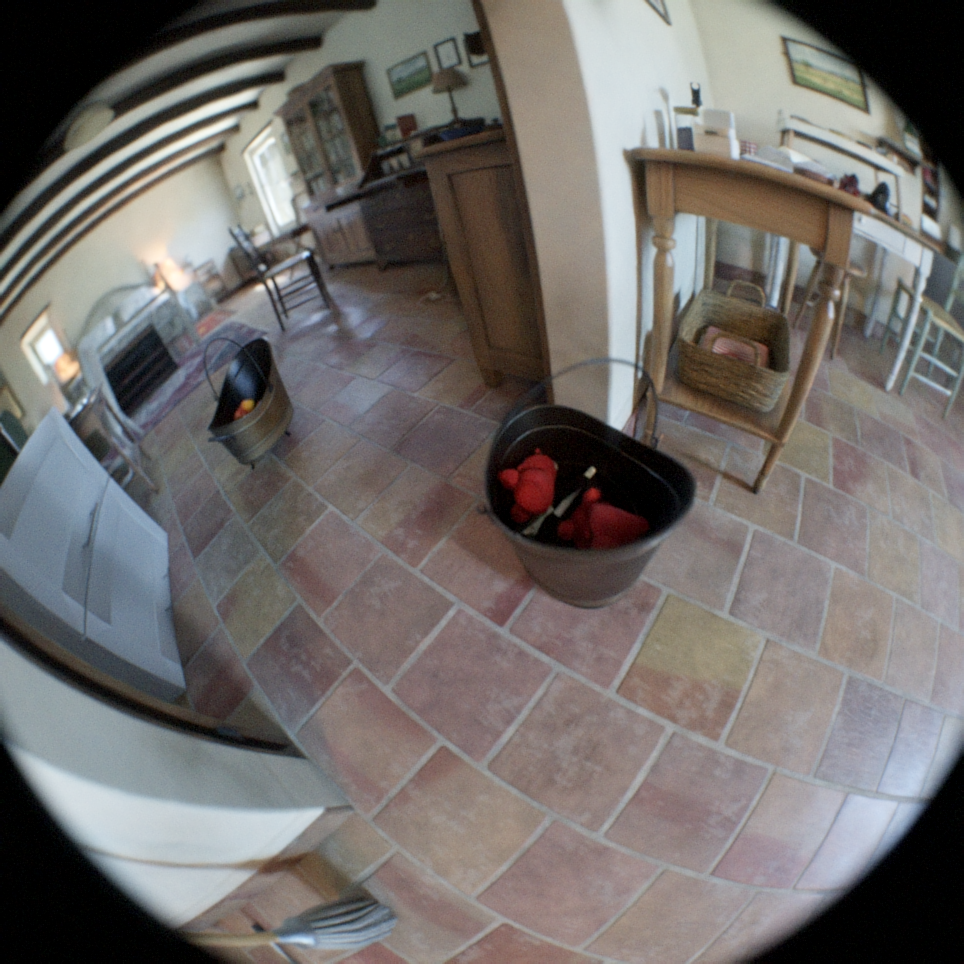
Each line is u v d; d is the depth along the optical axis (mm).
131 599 709
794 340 1196
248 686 712
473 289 992
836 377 1001
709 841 334
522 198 543
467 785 528
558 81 315
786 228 364
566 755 539
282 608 857
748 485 821
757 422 697
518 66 315
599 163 403
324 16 948
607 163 411
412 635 761
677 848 348
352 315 2141
